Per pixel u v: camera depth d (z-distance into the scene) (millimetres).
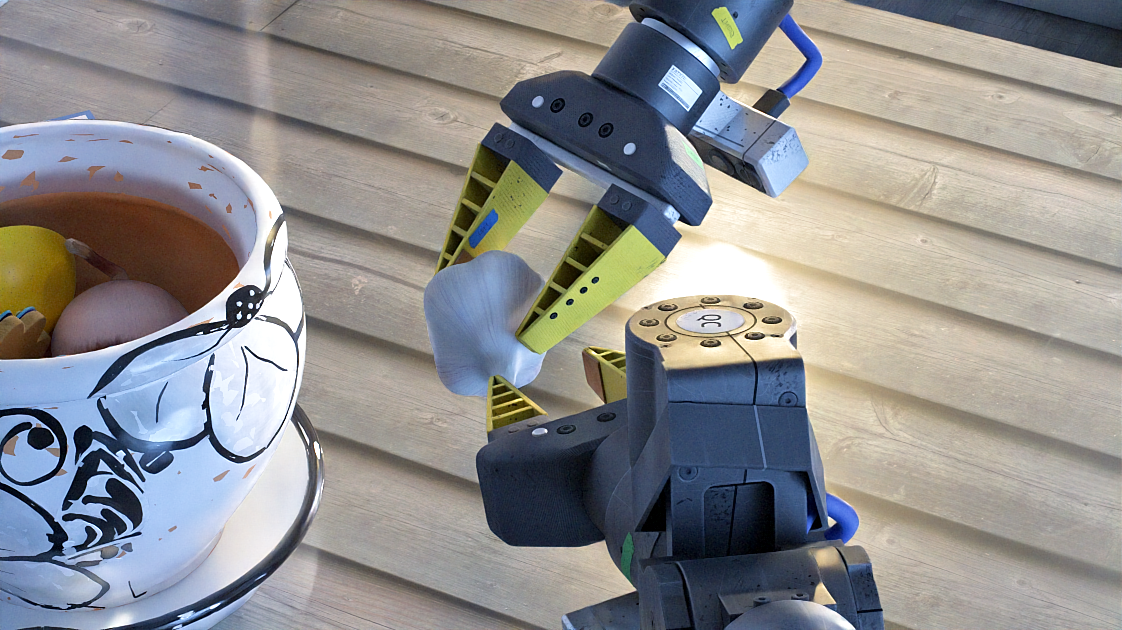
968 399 1464
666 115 1132
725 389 858
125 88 1740
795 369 860
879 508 1387
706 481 868
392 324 1523
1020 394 1467
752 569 838
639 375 887
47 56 1775
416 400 1464
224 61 1768
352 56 1773
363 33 1799
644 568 867
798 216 1614
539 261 1575
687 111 1138
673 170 1104
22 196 1351
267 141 1686
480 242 1161
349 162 1665
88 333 1330
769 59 1769
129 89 1739
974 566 1349
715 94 1151
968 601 1328
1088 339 1509
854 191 1636
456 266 1136
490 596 1332
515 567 1350
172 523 1248
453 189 1639
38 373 1177
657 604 838
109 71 1758
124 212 1383
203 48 1783
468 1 1835
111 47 1784
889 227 1603
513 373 1120
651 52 1132
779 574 835
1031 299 1542
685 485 868
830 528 916
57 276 1345
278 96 1731
